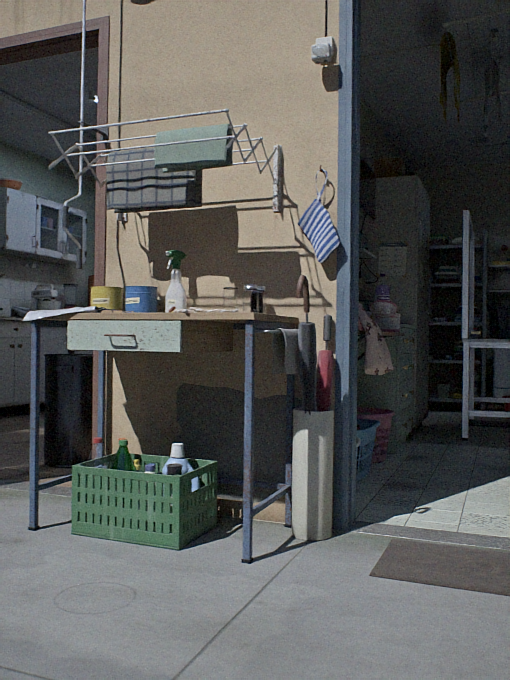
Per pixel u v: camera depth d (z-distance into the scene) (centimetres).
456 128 558.3
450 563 206.8
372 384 411.0
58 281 690.1
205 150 225.4
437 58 418.8
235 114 261.6
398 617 167.4
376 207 475.3
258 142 235.0
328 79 247.3
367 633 158.1
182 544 220.4
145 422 275.3
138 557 210.9
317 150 248.7
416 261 464.8
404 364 425.5
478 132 568.4
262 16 257.6
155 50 275.4
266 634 157.2
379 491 306.8
